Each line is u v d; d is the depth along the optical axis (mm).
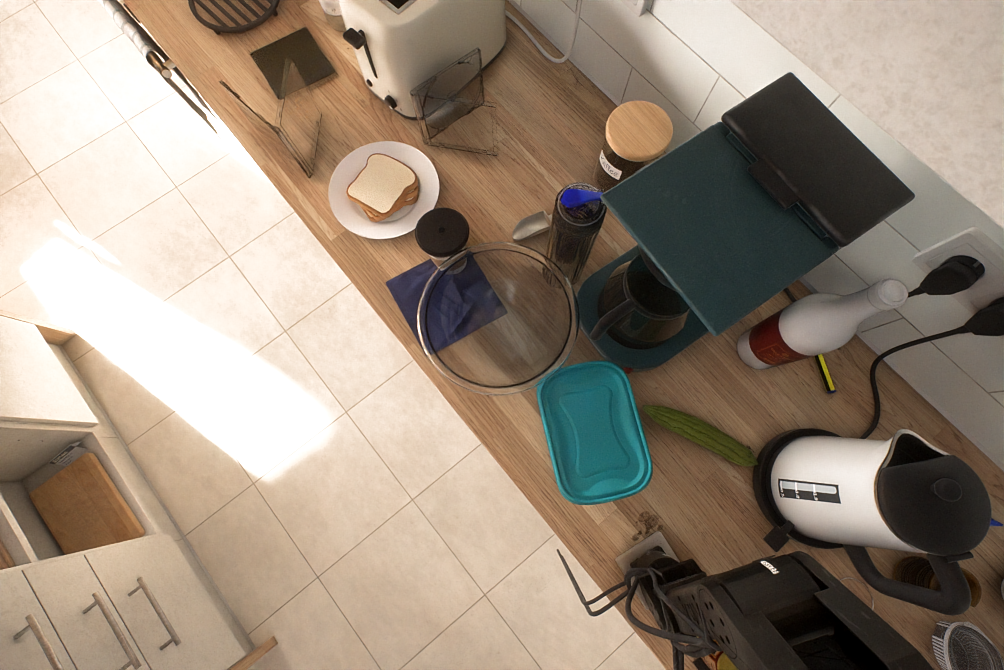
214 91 895
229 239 1817
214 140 1916
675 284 460
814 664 304
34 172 1884
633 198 481
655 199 481
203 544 1566
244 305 1755
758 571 350
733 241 470
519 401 760
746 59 628
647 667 1479
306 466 1622
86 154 1902
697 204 479
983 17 193
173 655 1162
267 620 1513
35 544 1353
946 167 238
